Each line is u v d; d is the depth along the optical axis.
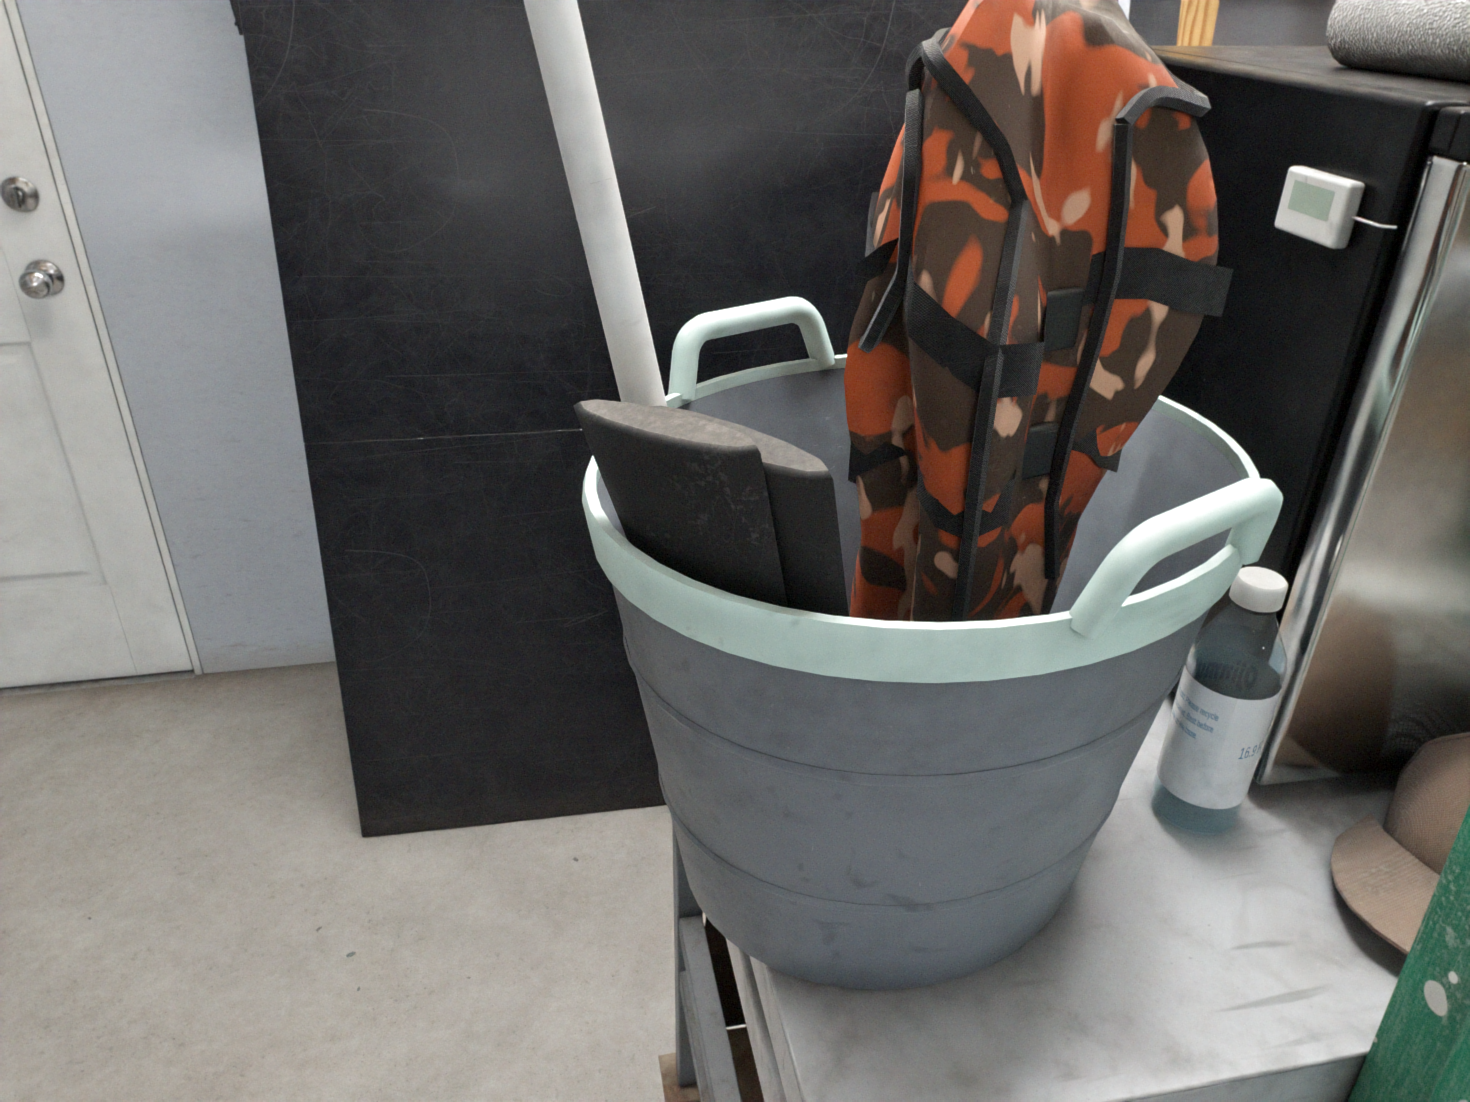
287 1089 1.566
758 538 0.477
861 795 0.536
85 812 2.056
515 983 1.733
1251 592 0.692
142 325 2.061
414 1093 1.564
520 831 2.031
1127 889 0.730
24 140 1.875
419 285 1.718
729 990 1.388
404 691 1.929
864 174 1.784
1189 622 0.524
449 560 1.868
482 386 1.784
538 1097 1.561
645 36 1.661
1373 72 0.749
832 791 0.538
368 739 1.946
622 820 2.061
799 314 0.743
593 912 1.863
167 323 2.068
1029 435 0.608
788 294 1.825
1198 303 0.606
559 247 1.737
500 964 1.765
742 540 0.482
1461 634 0.752
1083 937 0.694
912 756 0.516
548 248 1.734
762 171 1.754
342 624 1.870
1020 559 0.650
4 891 1.882
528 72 1.648
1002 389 0.534
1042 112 0.547
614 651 1.976
